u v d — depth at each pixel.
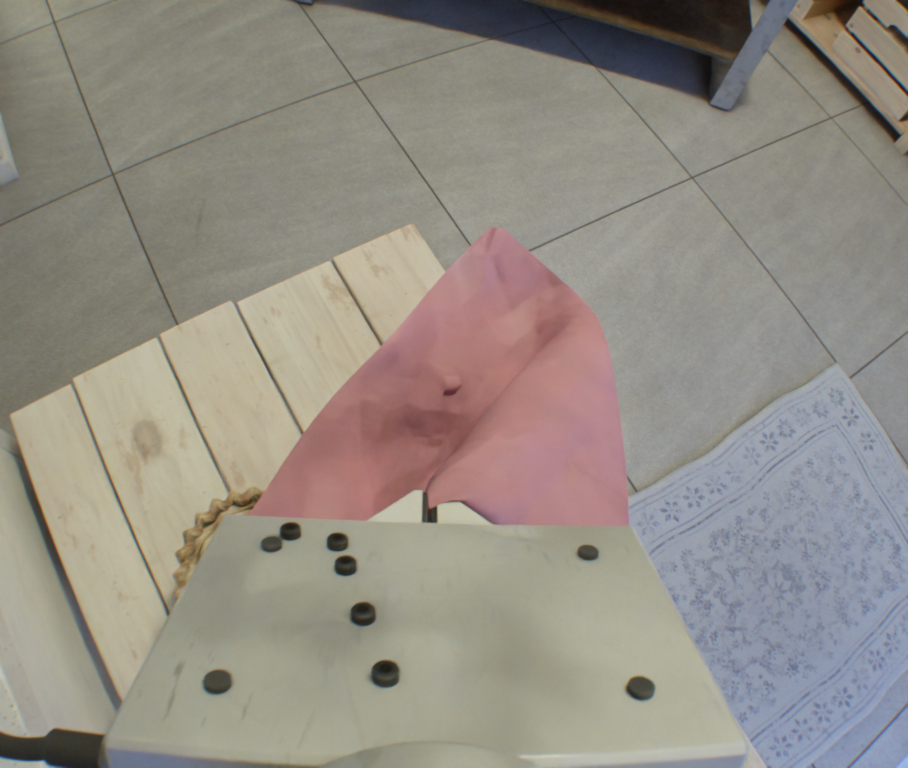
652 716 0.125
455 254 1.361
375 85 1.514
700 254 1.456
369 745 0.115
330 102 1.476
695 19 1.551
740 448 1.274
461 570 0.173
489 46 1.621
